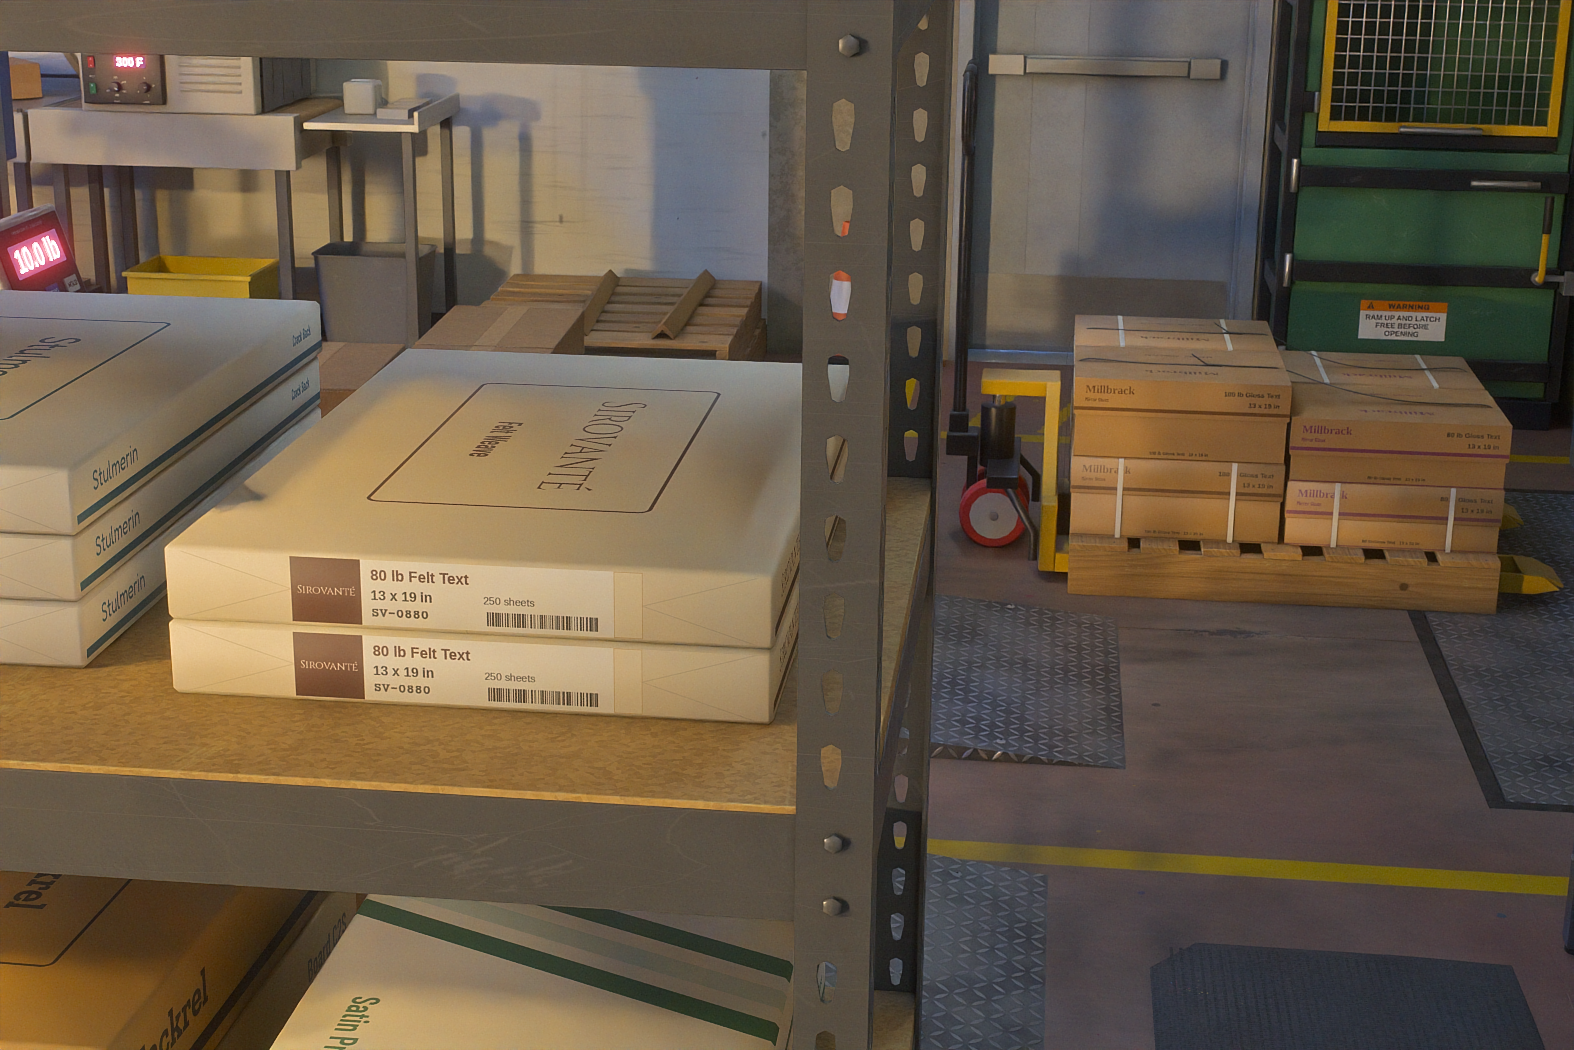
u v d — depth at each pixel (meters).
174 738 1.234
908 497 1.678
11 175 8.335
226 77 7.388
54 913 1.563
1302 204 7.179
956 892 4.099
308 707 1.278
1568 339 7.427
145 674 1.323
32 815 1.210
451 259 8.032
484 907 1.630
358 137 8.147
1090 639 5.397
